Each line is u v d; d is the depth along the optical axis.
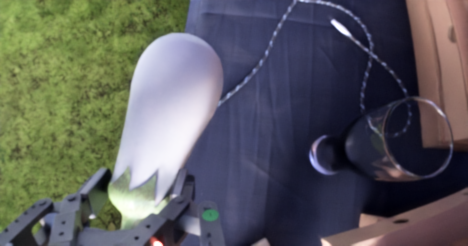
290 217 0.337
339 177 0.347
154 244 0.133
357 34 0.392
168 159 0.175
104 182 0.178
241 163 0.352
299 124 0.363
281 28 0.395
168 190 0.181
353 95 0.371
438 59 0.334
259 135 0.360
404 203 0.339
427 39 0.353
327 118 0.365
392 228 0.254
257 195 0.344
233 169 0.351
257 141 0.359
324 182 0.346
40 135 1.109
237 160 0.353
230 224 0.336
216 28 0.396
